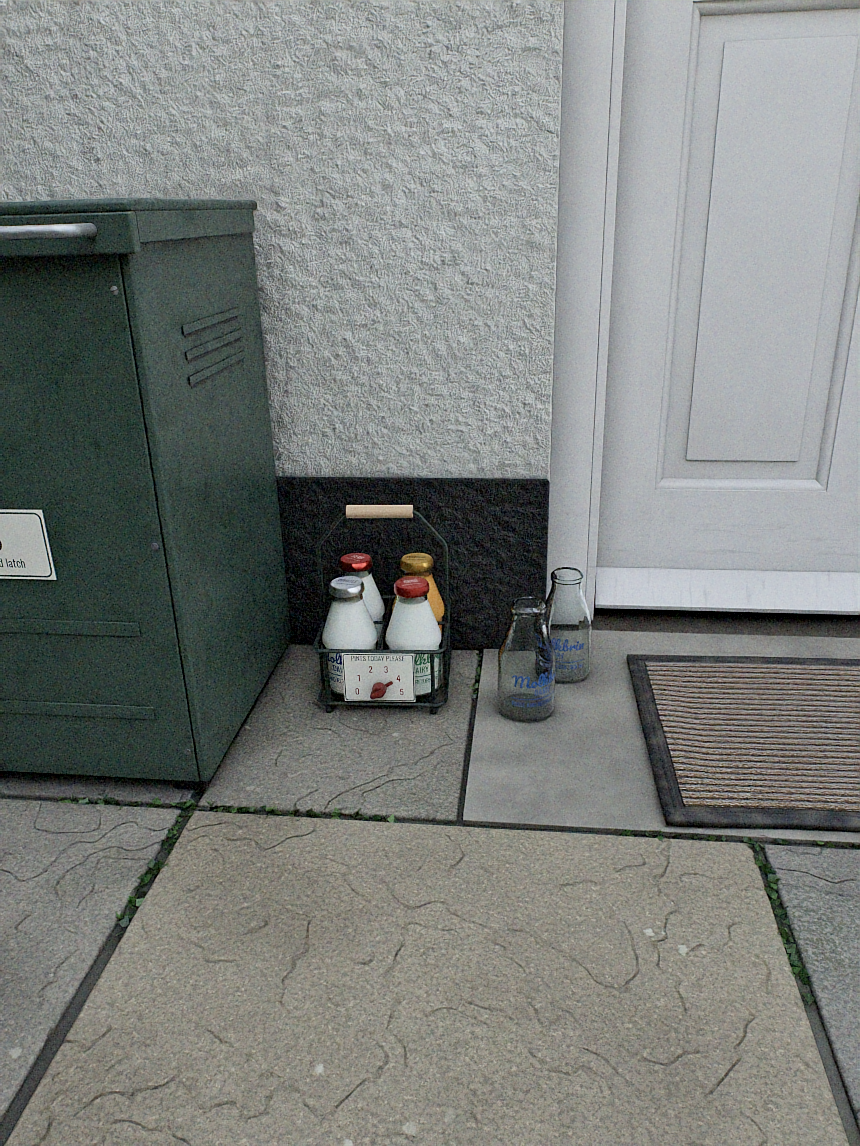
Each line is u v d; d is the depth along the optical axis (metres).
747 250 1.158
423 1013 0.703
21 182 1.107
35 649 0.922
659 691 1.128
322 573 1.148
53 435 0.823
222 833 0.915
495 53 0.986
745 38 1.069
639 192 1.142
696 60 1.085
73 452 0.827
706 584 1.327
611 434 1.272
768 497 1.279
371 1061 0.664
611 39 1.041
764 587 1.316
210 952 0.767
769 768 0.975
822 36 1.057
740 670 1.172
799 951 0.752
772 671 1.167
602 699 1.133
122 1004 0.719
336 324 1.128
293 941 0.776
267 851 0.887
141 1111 0.632
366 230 1.079
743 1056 0.659
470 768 1.002
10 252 0.743
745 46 1.069
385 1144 0.605
